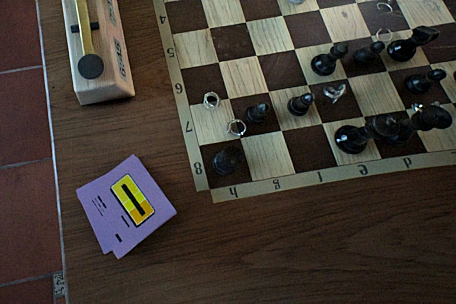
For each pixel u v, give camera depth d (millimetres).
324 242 486
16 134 1284
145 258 479
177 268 475
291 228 491
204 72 565
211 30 589
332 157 522
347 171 516
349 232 490
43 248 1164
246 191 506
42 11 600
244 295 466
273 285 469
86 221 493
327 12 599
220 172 509
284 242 486
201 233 489
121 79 513
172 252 481
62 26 591
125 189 442
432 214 500
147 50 577
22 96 1330
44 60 572
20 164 1251
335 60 534
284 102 549
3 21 1432
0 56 1383
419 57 573
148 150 525
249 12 600
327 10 600
